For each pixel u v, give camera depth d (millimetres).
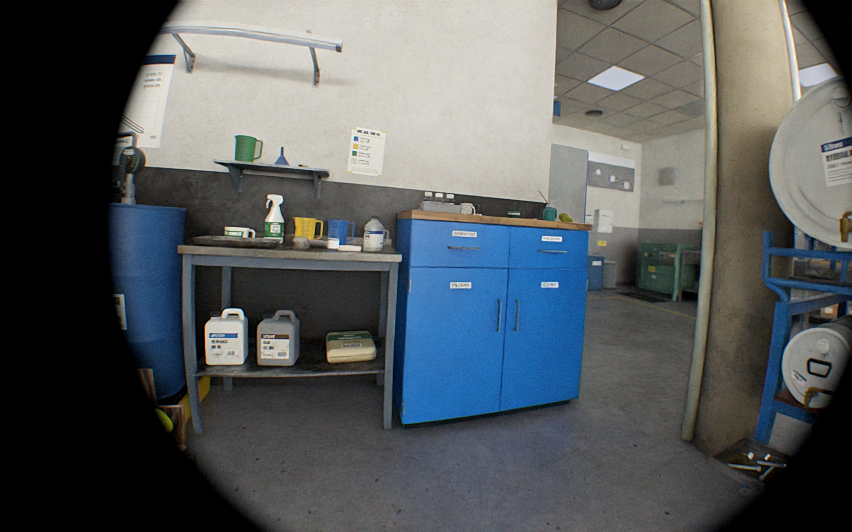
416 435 1581
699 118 5479
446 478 1292
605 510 1133
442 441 1550
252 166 1723
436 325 1623
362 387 2026
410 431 1610
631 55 3741
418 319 1590
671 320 4222
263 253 1381
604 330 3661
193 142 1725
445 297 1639
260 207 1875
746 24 1411
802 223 1040
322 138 2002
